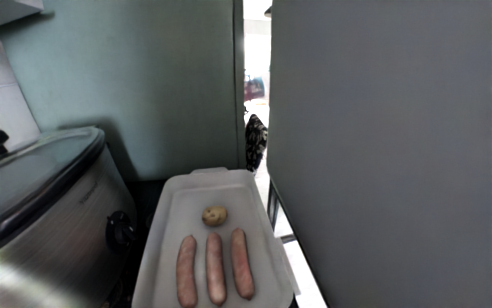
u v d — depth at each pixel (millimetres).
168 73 286
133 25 222
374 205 152
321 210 267
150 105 308
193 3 229
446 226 75
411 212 107
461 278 57
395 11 92
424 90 89
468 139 63
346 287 185
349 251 189
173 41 258
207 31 263
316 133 268
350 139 188
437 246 79
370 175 159
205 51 281
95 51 222
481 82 51
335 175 225
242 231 251
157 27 236
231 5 245
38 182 89
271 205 695
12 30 139
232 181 379
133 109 302
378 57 125
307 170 312
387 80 122
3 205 59
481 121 54
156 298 156
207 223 266
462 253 61
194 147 380
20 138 198
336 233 222
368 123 156
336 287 210
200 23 252
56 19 165
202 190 366
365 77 148
